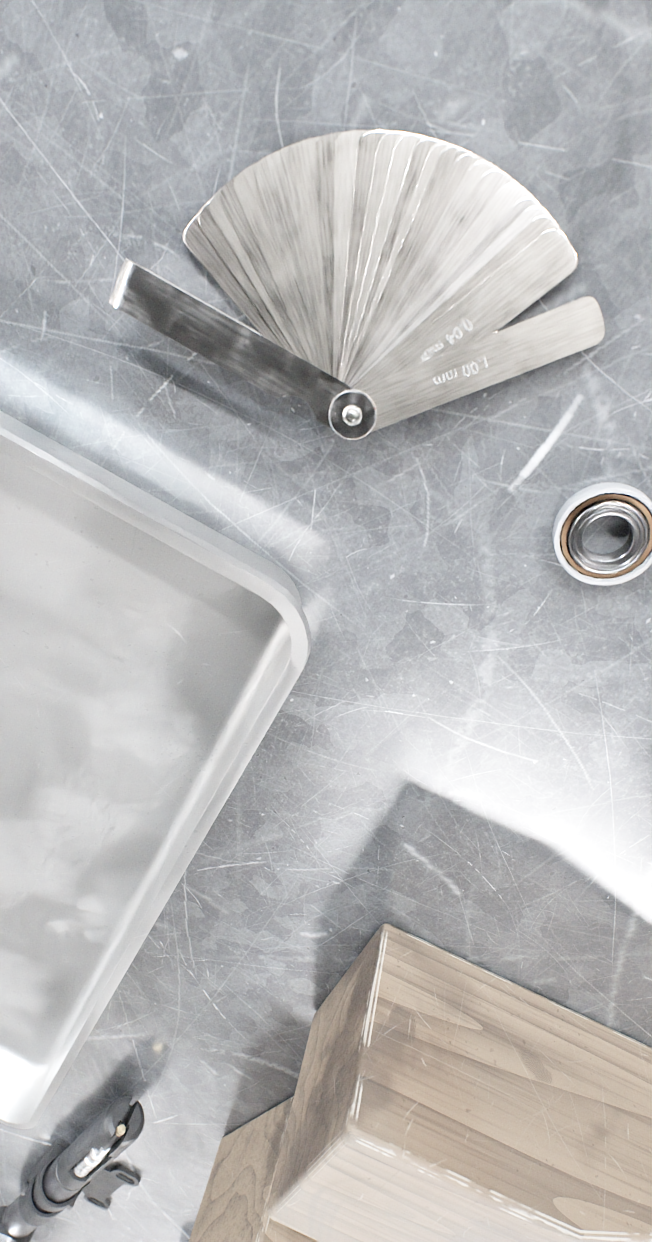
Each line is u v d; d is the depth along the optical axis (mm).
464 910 289
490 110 165
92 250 201
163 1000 370
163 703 272
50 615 264
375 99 169
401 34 162
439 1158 229
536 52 159
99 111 184
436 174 172
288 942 324
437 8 159
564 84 160
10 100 187
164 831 306
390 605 232
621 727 234
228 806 292
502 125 166
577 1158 247
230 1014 362
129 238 197
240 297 195
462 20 159
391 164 173
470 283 179
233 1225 348
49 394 224
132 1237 532
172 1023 378
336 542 226
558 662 228
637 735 234
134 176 189
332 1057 278
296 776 275
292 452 215
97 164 190
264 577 201
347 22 164
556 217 172
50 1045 417
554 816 257
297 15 165
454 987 287
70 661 273
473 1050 266
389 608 232
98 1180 489
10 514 247
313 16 164
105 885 333
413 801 268
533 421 196
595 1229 229
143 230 195
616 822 252
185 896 325
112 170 190
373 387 190
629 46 154
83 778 302
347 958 320
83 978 375
